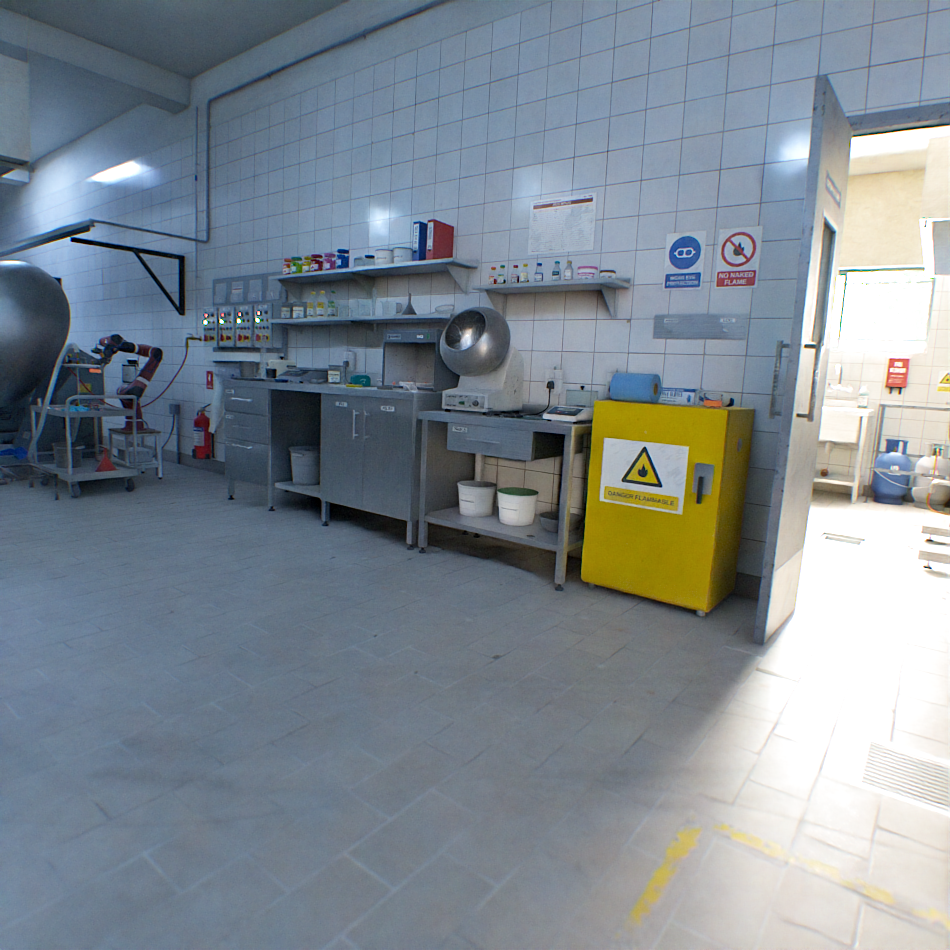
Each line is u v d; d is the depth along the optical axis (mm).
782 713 1948
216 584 2868
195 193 5559
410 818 1410
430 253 3718
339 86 4393
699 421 2647
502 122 3614
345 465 3832
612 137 3223
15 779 1443
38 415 5282
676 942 1107
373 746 1683
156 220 6111
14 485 4803
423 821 1403
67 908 1100
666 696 2031
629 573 2909
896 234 5886
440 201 3944
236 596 2732
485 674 2132
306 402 4513
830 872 1282
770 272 2834
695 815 1457
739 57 2811
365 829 1367
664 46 3011
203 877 1203
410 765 1608
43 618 2373
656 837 1381
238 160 5197
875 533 4590
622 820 1434
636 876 1264
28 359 4731
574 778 1585
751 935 1124
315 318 4395
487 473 3926
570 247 3428
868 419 6150
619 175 3222
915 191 5753
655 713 1922
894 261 5921
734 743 1769
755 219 2849
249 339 5084
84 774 1483
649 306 3197
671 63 3000
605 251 3312
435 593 2905
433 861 1284
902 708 1994
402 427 3512
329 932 1098
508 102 3576
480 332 3546
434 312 4060
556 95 3390
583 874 1267
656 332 3183
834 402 6350
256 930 1091
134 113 6222
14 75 4258
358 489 3781
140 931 1068
